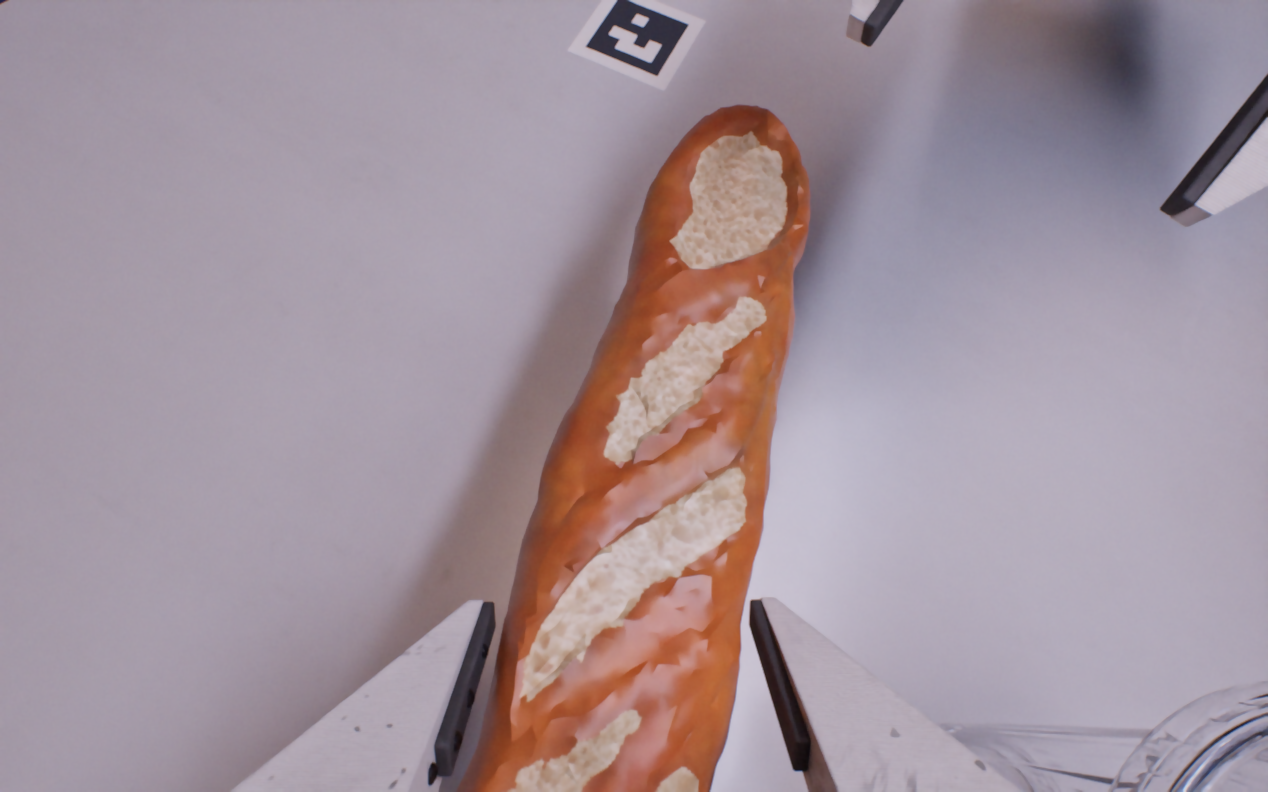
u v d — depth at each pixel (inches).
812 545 9.98
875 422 10.75
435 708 3.44
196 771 8.44
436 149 12.06
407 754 3.12
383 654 9.06
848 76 13.36
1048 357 11.38
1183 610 10.00
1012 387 11.14
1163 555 10.28
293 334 10.61
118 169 11.47
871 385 10.98
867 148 12.74
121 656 8.84
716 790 8.75
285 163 11.74
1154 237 12.44
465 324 10.88
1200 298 12.03
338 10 13.07
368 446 10.06
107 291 10.66
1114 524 10.41
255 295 10.81
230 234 11.17
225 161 11.67
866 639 9.55
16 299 10.51
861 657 9.46
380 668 9.00
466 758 8.69
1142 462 10.81
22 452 9.69
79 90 12.00
